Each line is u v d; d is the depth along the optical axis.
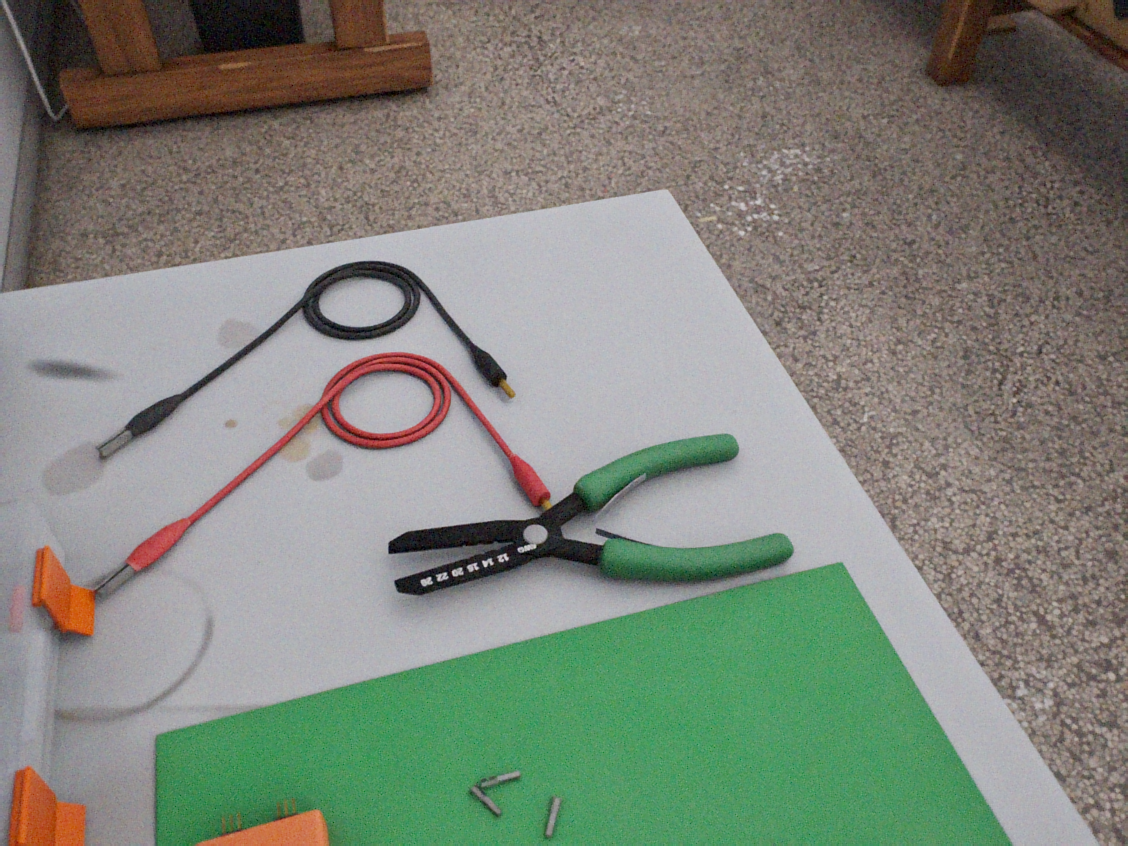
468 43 2.371
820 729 0.368
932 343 1.647
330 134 2.083
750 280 1.759
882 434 1.504
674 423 0.478
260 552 0.423
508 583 0.413
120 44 1.960
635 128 2.113
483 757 0.359
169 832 0.341
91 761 0.360
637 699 0.376
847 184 1.971
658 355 0.511
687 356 0.511
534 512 0.439
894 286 1.750
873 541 0.430
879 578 0.417
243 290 0.544
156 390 0.490
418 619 0.401
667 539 0.430
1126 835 1.097
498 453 0.464
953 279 1.765
